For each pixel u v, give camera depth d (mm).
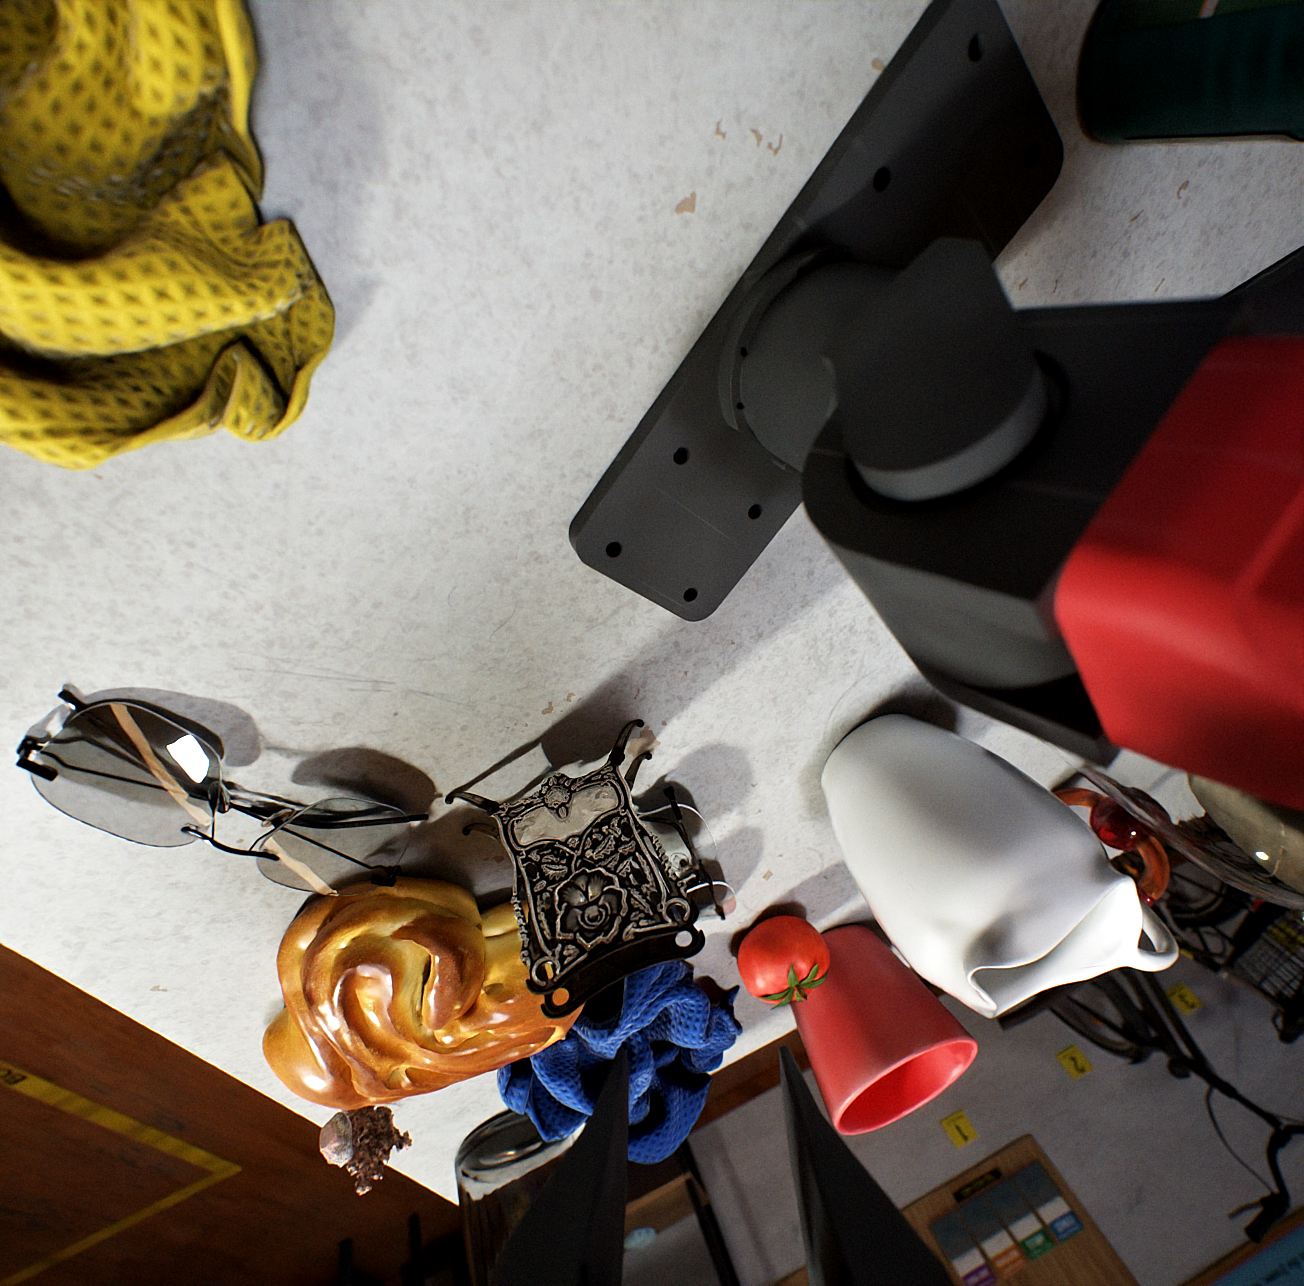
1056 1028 2855
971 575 114
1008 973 330
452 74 168
